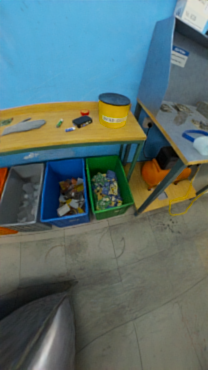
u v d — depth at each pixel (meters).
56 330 0.294
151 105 0.569
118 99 0.538
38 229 0.764
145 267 0.831
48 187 0.809
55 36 0.338
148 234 0.999
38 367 0.256
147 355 0.500
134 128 0.637
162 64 0.425
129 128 0.627
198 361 0.526
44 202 0.700
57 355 0.276
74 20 0.318
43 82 0.478
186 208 1.235
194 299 0.704
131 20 0.359
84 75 0.526
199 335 0.577
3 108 0.478
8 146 0.398
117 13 0.332
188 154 0.423
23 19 0.291
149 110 0.595
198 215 1.207
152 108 0.565
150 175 0.944
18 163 0.834
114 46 0.445
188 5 0.297
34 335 0.210
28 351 0.196
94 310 0.587
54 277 0.662
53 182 0.932
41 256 0.722
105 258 0.824
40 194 0.739
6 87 0.410
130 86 0.647
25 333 0.219
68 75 0.499
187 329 0.585
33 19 0.294
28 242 0.751
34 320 0.247
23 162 0.848
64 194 0.991
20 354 0.186
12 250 0.674
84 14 0.313
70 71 0.486
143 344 0.518
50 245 0.788
